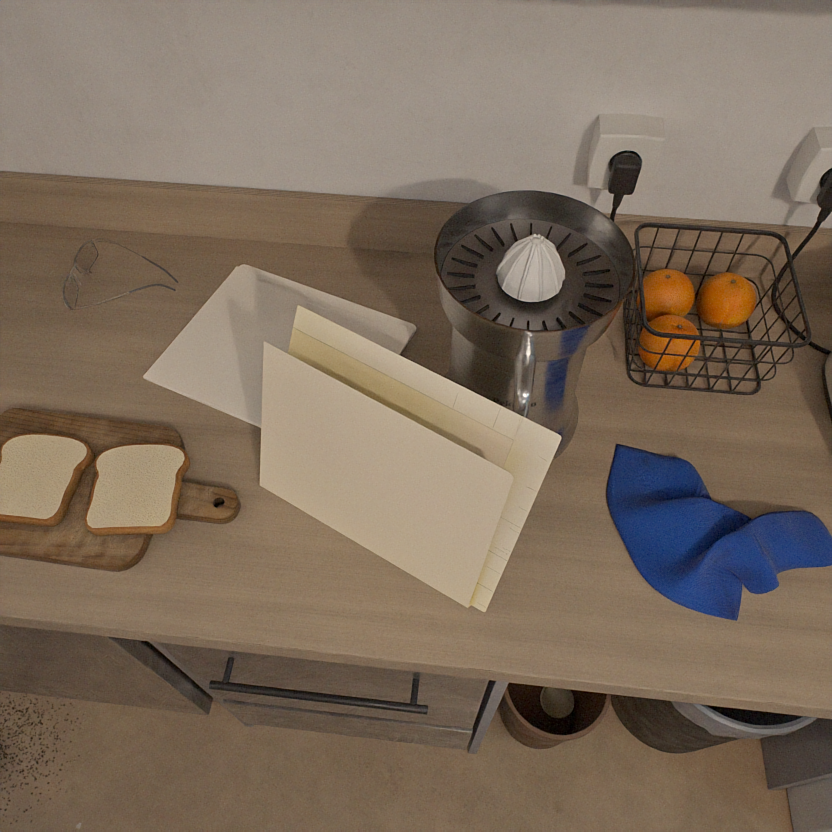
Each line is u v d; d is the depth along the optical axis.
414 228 1.037
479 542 0.701
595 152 0.869
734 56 0.797
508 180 0.970
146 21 0.840
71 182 1.038
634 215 0.989
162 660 1.078
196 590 0.783
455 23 0.801
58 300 1.027
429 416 0.709
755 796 1.476
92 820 1.459
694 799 1.474
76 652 0.990
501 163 0.949
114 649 0.947
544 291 0.681
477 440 0.691
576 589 0.781
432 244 1.060
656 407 0.916
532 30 0.798
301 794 1.483
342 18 0.811
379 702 0.937
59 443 0.851
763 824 1.448
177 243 1.092
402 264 1.064
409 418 0.722
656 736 1.431
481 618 0.763
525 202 0.743
